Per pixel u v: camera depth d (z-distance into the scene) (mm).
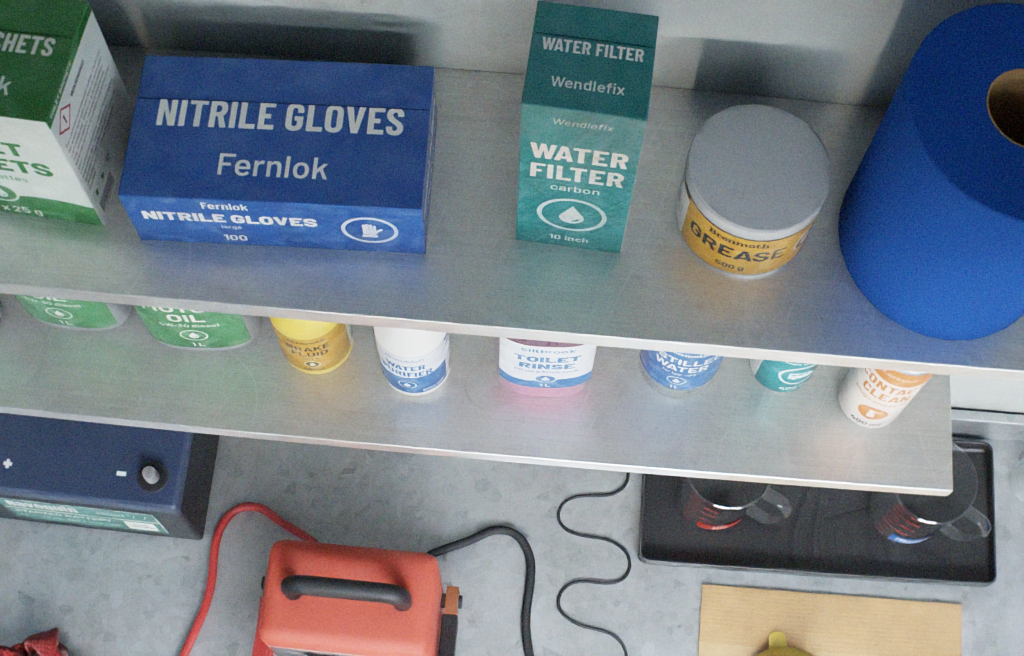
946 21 896
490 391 1348
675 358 1246
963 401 1716
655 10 1007
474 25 1046
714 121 999
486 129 1083
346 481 1751
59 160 947
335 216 987
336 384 1348
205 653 1662
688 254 1046
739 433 1337
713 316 1026
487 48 1074
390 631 1472
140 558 1705
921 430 1342
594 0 1003
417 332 1219
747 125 998
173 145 988
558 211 993
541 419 1339
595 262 1041
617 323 1023
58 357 1351
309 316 1030
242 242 1036
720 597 1700
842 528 1738
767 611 1694
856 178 1010
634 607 1697
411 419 1336
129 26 1081
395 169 983
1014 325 1029
